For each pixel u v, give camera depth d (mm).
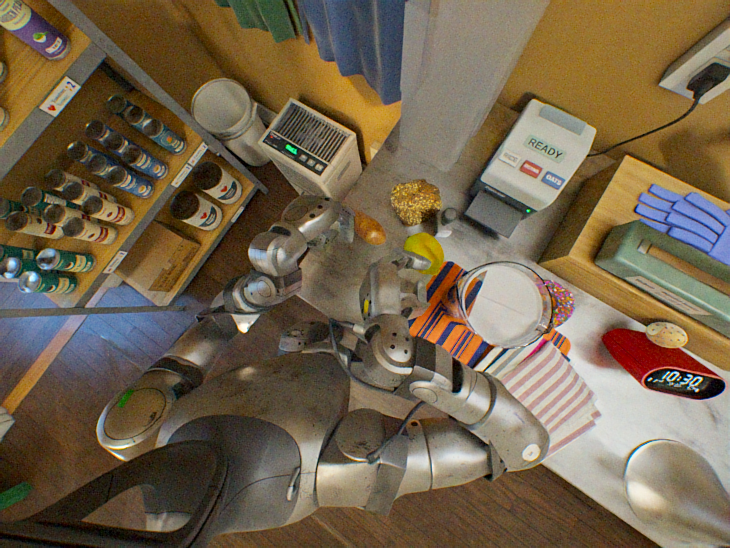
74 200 880
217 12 935
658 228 425
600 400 482
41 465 1375
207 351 362
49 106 630
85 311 983
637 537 1159
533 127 427
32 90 625
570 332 503
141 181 940
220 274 1469
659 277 371
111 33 952
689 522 399
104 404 1402
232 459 236
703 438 463
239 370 349
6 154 618
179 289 1347
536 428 268
